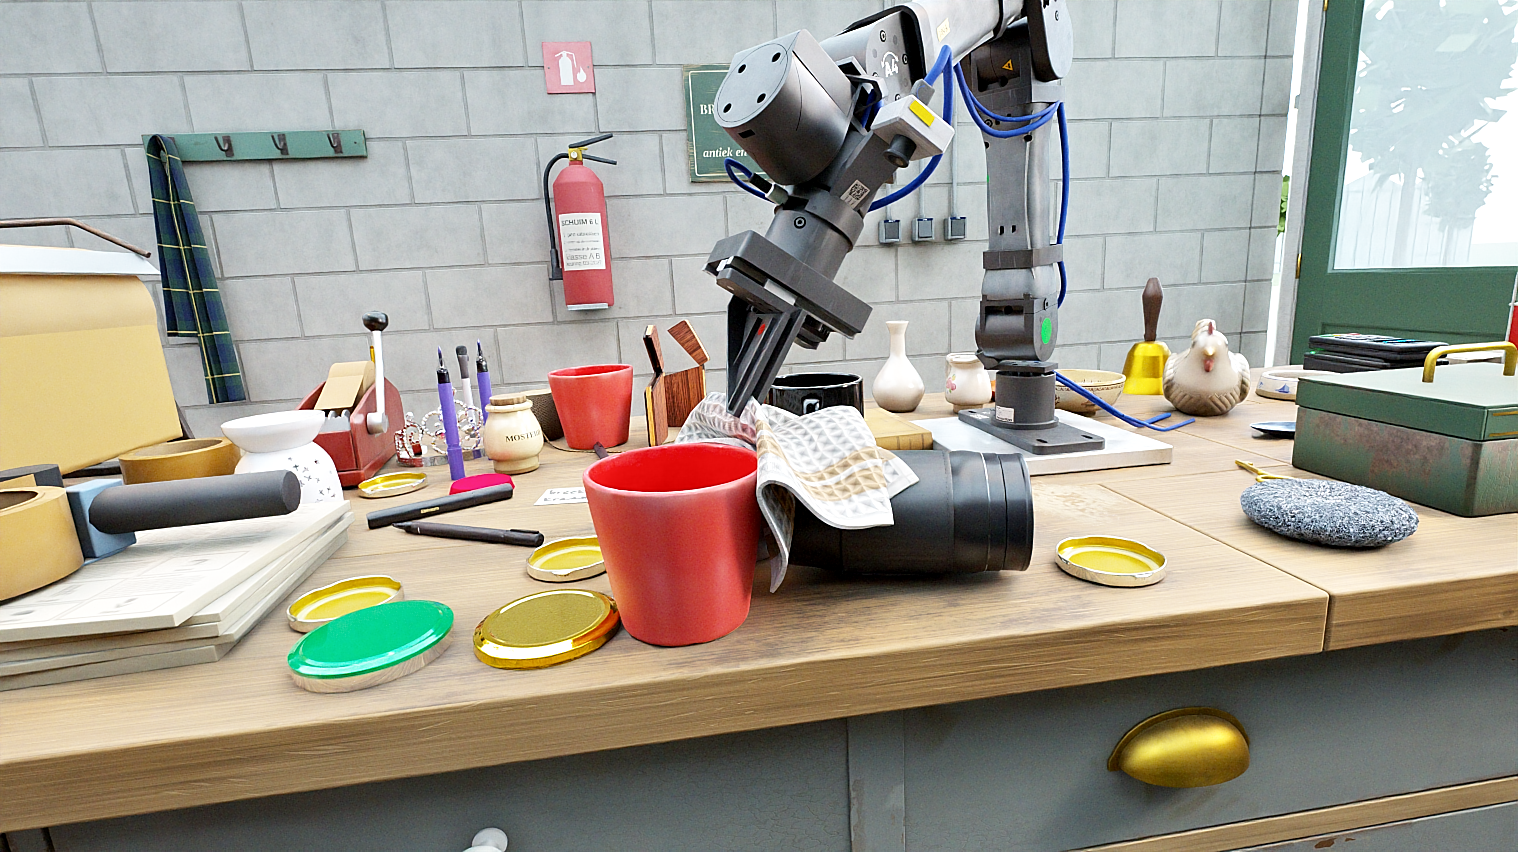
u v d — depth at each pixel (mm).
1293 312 2626
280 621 446
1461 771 508
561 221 2155
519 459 758
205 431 2261
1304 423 631
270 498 481
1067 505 580
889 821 444
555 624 403
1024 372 732
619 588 388
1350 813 501
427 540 578
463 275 2277
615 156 2270
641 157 2282
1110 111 2470
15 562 404
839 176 446
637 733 365
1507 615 433
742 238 429
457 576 502
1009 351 710
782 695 373
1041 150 656
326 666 364
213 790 339
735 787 425
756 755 423
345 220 2195
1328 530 461
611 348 2389
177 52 2045
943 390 2589
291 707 351
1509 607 432
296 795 387
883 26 466
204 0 2032
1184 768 440
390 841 400
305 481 620
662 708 364
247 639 425
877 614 414
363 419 760
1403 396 544
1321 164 2471
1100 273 2585
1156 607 404
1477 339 2047
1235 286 2673
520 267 2296
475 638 395
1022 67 623
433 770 353
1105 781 464
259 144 2105
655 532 359
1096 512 559
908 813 447
